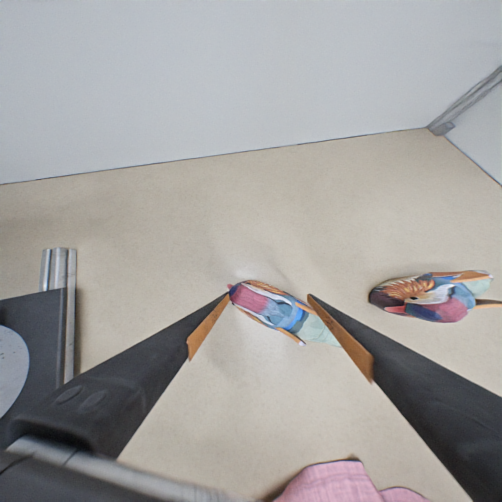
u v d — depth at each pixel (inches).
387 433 5.39
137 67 5.41
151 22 4.57
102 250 7.53
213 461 5.07
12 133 6.55
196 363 6.00
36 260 7.30
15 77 5.07
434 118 10.62
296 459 5.12
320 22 5.25
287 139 9.81
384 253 7.75
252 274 7.25
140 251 7.55
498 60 7.69
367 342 2.36
